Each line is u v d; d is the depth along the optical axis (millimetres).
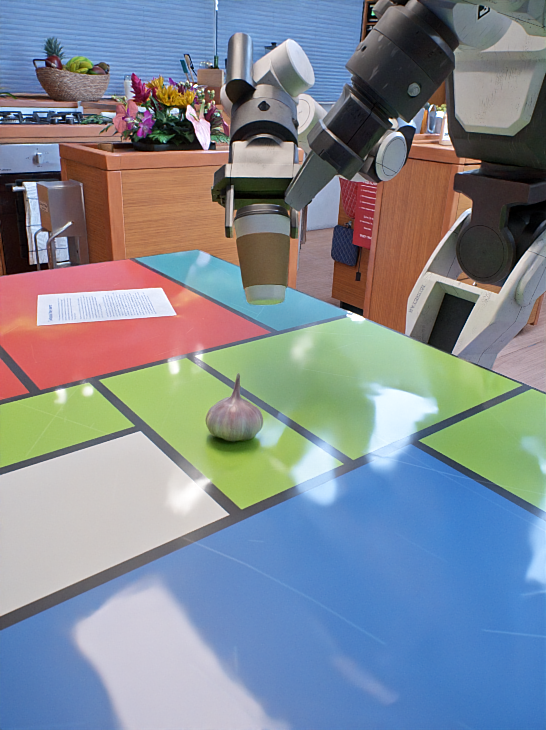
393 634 415
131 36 3763
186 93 1940
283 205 750
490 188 882
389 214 2630
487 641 413
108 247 1791
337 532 509
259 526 512
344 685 378
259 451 617
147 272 1182
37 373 759
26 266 2760
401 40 567
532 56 747
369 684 379
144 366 791
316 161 636
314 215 5244
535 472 602
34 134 2604
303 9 4444
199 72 3931
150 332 899
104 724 349
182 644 401
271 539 497
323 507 538
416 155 2445
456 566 477
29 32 3414
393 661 395
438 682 383
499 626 425
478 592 453
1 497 533
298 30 4484
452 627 423
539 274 881
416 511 538
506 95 792
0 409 674
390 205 2615
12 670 378
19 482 554
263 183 718
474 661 398
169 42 3920
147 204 1796
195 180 1867
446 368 823
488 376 805
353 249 3049
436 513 537
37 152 2620
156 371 778
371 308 2842
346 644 406
